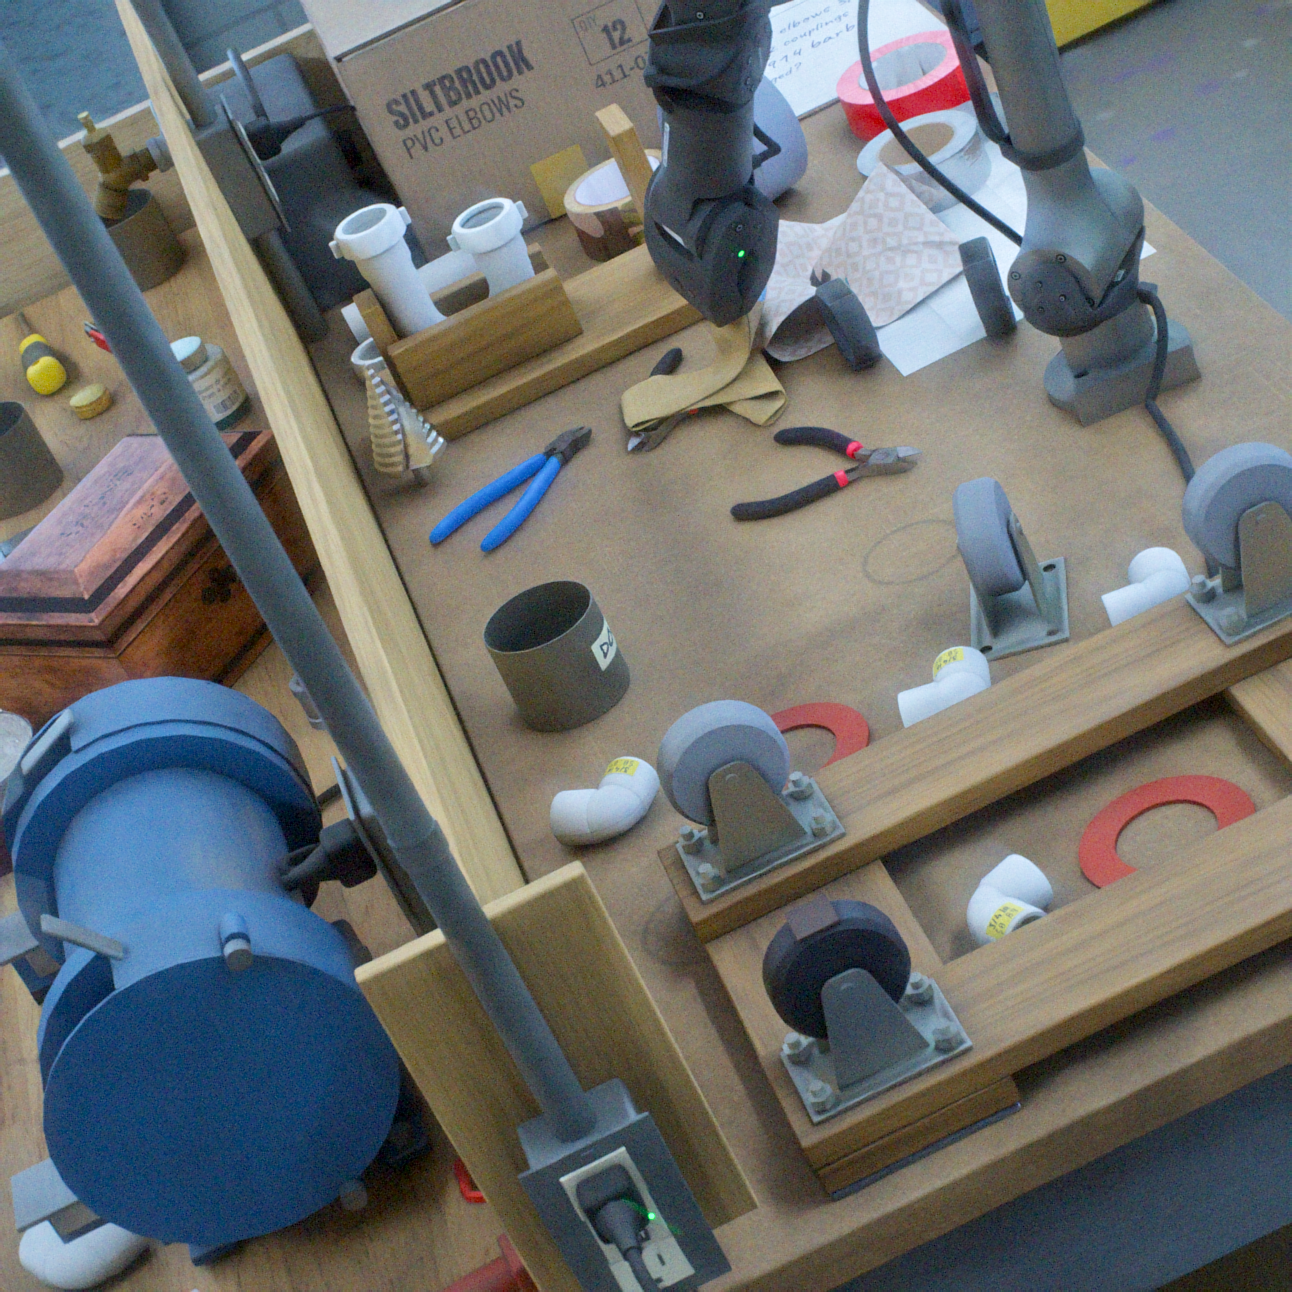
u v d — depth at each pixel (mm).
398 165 2683
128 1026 1563
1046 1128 1598
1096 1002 1594
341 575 1785
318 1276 1674
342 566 1793
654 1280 1528
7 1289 1767
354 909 1942
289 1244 1705
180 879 1665
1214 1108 1659
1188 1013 1627
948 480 2145
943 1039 1598
